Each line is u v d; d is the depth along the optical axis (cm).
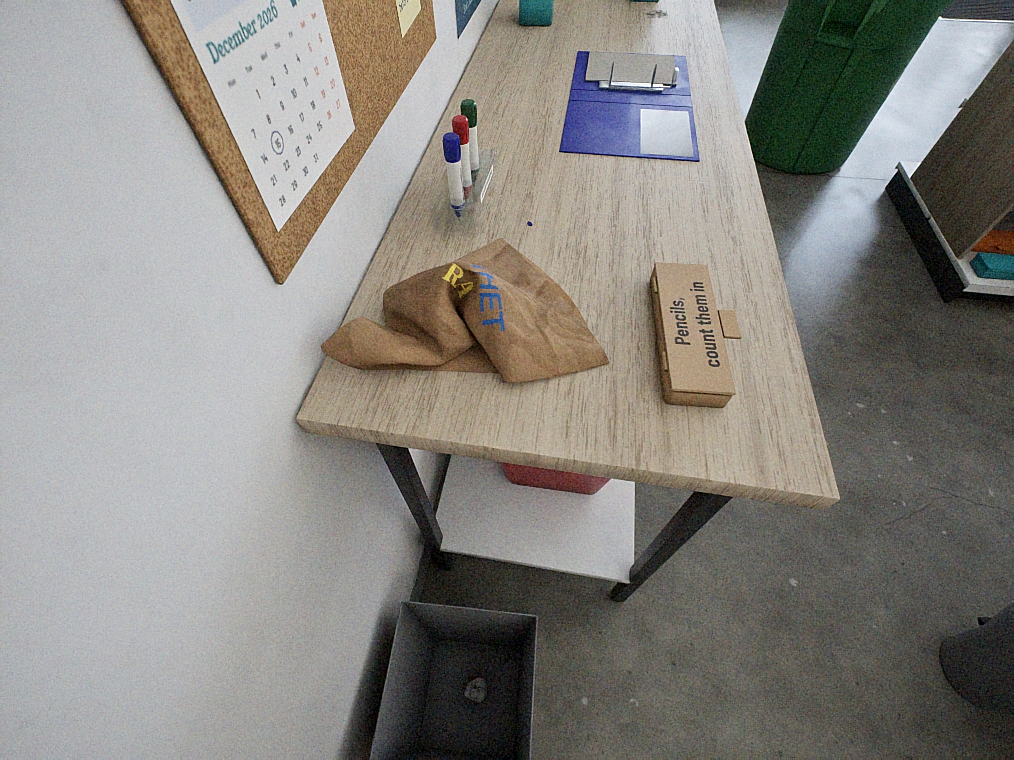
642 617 118.9
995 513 132.0
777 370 52.6
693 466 46.2
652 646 115.1
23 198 23.7
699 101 89.2
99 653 31.3
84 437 28.4
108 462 30.2
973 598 119.6
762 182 226.6
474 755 102.2
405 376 53.3
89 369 28.2
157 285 32.1
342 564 69.8
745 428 48.5
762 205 70.1
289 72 41.8
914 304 178.4
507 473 109.8
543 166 77.6
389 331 52.3
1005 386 156.2
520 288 60.6
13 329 24.0
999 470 139.3
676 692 109.6
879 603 119.5
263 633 50.8
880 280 186.3
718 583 123.1
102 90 26.8
